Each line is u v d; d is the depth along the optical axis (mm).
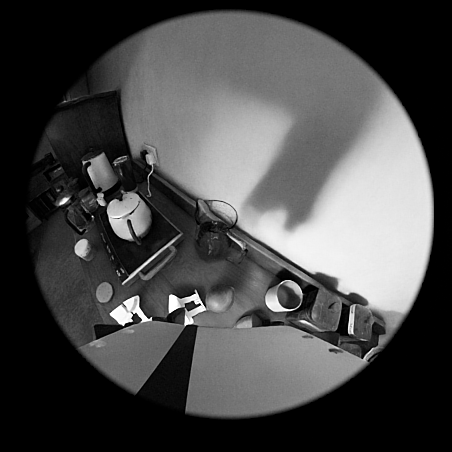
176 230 383
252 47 110
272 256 338
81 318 517
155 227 376
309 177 201
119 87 369
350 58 55
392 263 143
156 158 486
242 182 303
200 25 100
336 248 232
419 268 92
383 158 102
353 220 180
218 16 78
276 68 121
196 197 469
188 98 241
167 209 497
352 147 129
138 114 401
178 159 406
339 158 151
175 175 477
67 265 761
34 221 753
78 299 613
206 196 426
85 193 347
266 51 107
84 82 704
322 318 182
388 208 124
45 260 640
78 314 525
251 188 297
